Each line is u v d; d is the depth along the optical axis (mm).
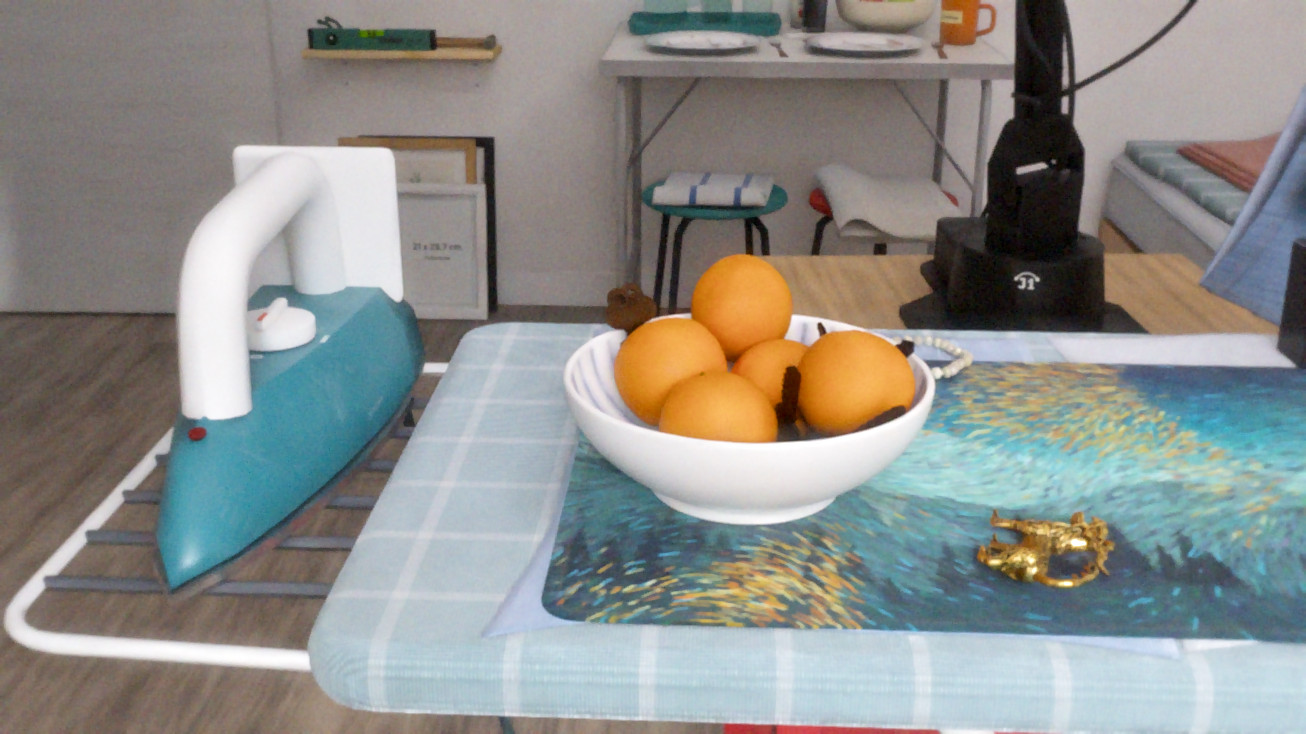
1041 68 1144
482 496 625
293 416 644
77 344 3268
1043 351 802
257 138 3294
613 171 3419
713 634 517
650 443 553
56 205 3361
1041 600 538
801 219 3439
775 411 609
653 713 509
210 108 3269
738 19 3199
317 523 2422
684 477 556
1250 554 572
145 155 3313
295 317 698
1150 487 631
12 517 2441
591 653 508
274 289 774
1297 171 843
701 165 3402
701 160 3398
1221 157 2925
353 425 692
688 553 572
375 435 721
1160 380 755
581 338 821
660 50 2806
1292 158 836
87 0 3183
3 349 3236
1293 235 875
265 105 3265
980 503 616
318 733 1856
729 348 650
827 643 512
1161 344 812
